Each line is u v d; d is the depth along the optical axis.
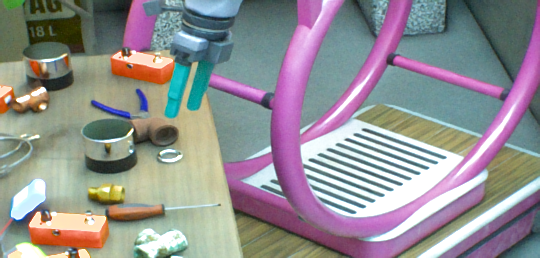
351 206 2.956
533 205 3.160
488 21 4.094
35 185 2.039
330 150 3.144
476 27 4.186
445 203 2.961
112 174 2.142
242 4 4.368
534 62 3.045
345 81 3.932
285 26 4.231
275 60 4.050
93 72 2.420
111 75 2.409
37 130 2.260
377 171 3.068
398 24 3.240
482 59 4.016
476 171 3.032
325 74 3.970
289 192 2.597
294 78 2.455
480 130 3.686
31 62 2.337
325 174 3.061
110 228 2.020
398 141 3.167
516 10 3.788
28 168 2.164
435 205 2.949
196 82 2.141
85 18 3.052
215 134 2.236
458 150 3.268
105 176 2.137
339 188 3.012
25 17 4.036
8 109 2.318
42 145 2.220
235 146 3.656
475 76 3.933
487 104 3.799
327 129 3.209
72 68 2.435
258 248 2.963
